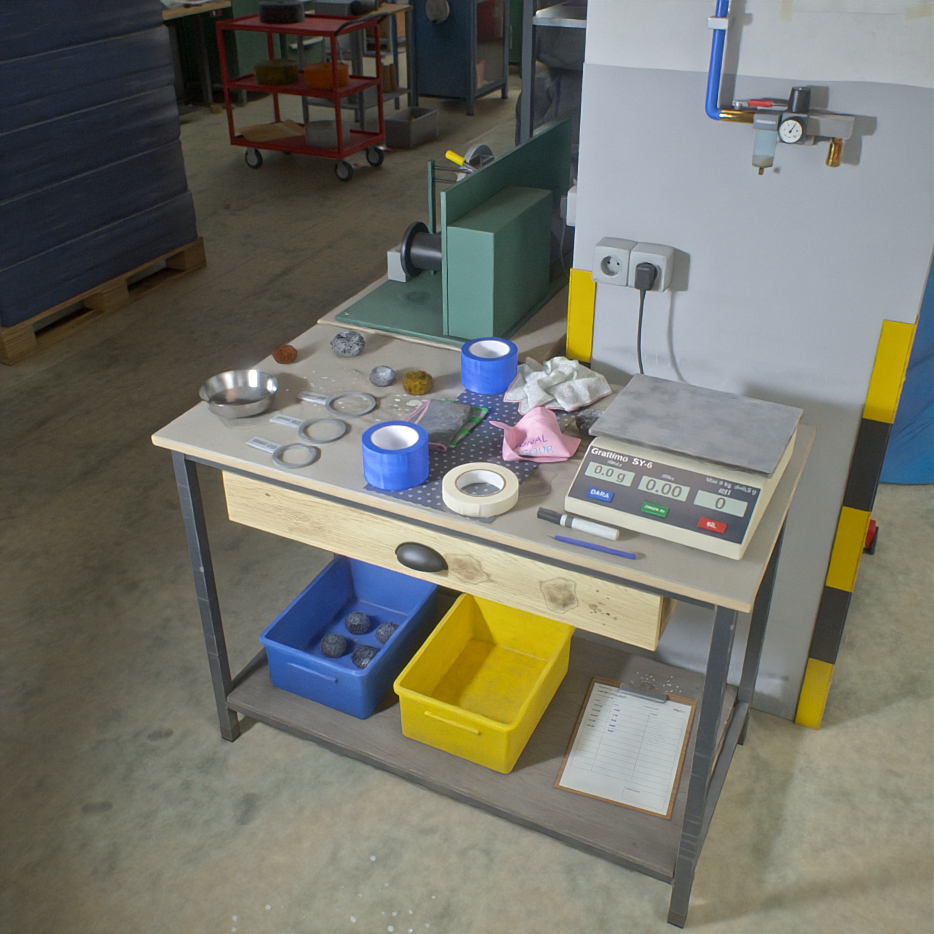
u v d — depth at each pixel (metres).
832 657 2.177
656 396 1.757
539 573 1.631
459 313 2.162
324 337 2.229
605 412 1.710
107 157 4.131
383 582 2.407
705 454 1.590
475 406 1.947
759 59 1.697
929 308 2.852
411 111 6.916
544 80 4.441
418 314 2.304
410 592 2.381
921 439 3.063
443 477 1.730
